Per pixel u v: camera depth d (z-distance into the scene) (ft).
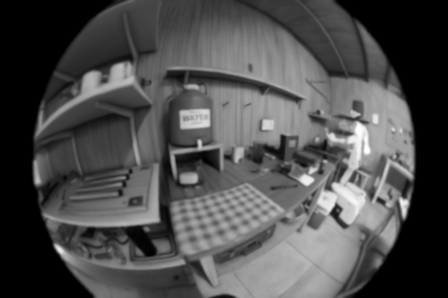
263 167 2.246
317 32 1.842
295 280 1.481
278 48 2.733
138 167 1.929
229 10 1.568
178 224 0.961
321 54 3.501
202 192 1.521
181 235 0.846
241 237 0.886
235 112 2.833
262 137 3.487
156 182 1.585
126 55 1.186
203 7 1.286
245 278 1.913
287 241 2.886
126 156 1.962
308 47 3.433
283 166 2.213
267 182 1.749
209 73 1.990
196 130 1.695
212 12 1.473
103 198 0.951
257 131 3.328
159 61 1.660
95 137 1.456
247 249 2.001
